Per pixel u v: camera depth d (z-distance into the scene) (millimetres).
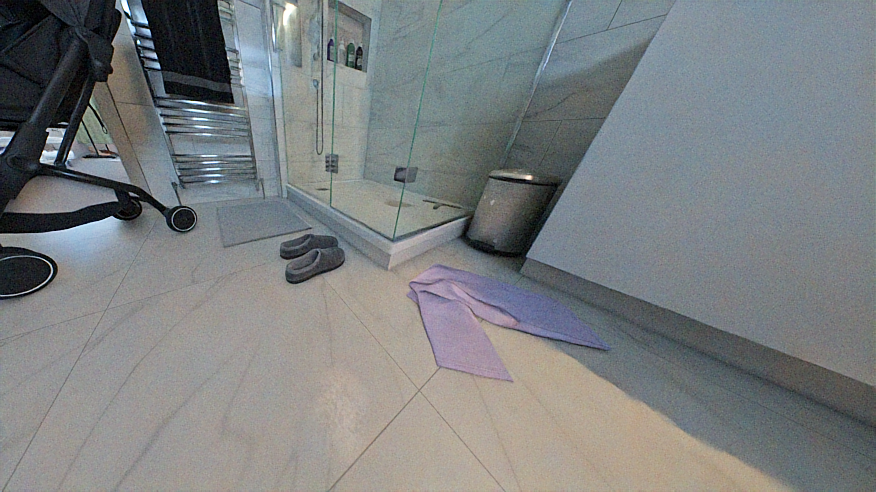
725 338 455
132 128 1056
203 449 291
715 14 372
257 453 290
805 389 398
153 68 950
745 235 388
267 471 275
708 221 415
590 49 745
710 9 374
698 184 416
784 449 323
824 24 310
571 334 490
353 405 349
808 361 365
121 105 1004
